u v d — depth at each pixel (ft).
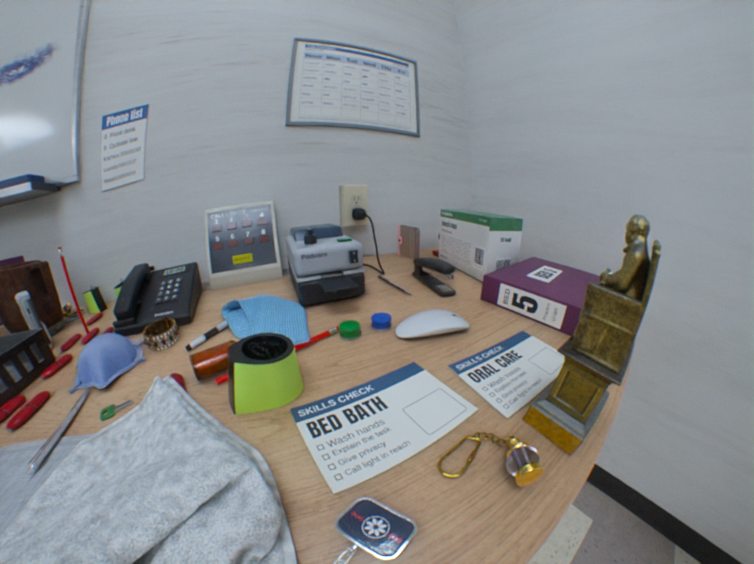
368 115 2.073
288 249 1.597
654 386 1.001
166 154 1.272
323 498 0.366
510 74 1.882
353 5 1.487
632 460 0.991
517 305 1.211
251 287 1.655
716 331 0.549
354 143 2.112
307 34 1.464
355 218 2.136
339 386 0.769
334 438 0.548
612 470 1.159
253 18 1.128
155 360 0.716
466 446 0.509
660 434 0.817
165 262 1.522
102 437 0.263
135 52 0.692
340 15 1.496
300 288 1.304
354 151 2.138
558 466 0.358
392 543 0.240
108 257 1.149
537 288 1.150
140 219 1.290
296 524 0.285
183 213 1.521
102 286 1.144
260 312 1.211
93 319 0.825
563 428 0.416
